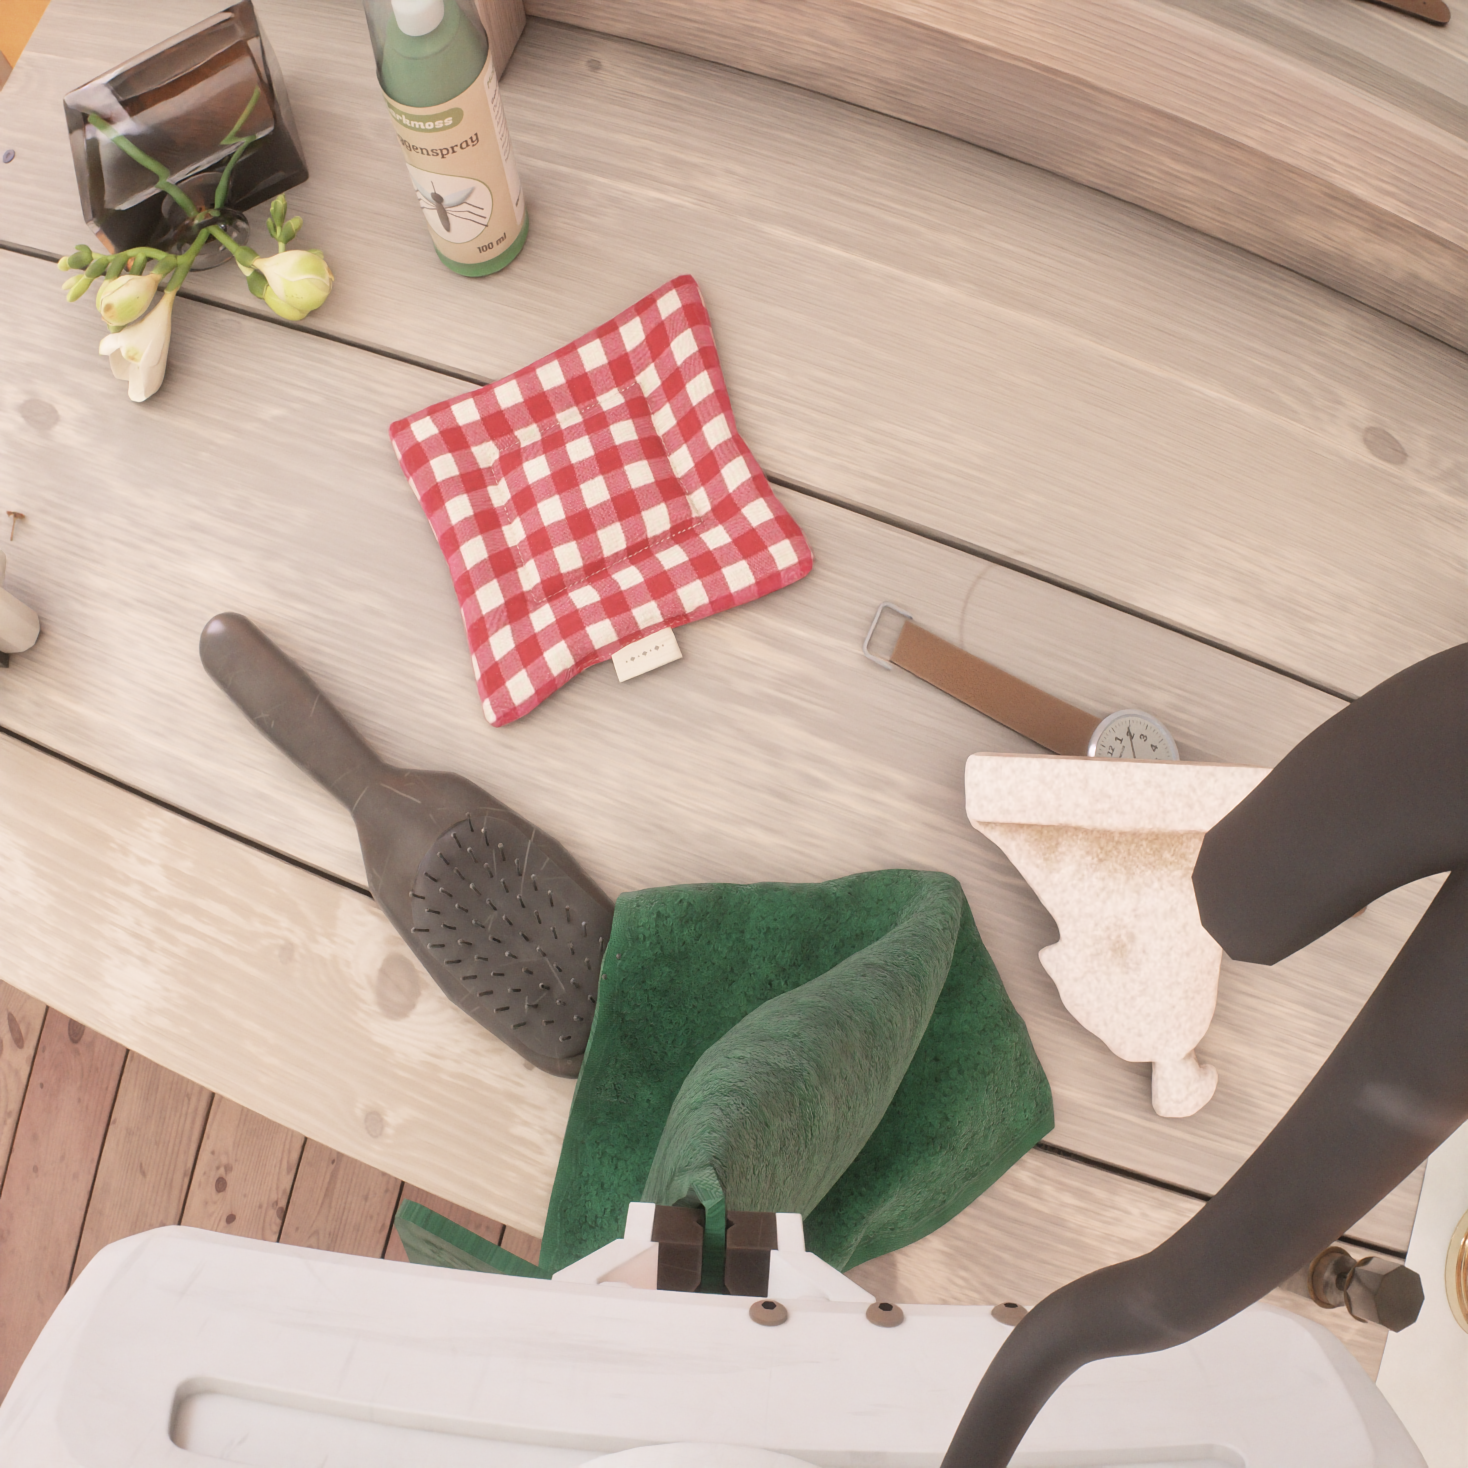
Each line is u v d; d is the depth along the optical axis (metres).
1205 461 0.526
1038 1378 0.092
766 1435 0.152
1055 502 0.520
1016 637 0.508
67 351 0.529
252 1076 0.468
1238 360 0.536
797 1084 0.310
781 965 0.465
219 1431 0.141
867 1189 0.440
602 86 0.558
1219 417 0.530
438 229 0.504
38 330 0.531
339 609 0.506
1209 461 0.526
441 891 0.444
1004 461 0.523
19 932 0.476
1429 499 0.526
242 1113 1.288
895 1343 0.175
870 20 0.500
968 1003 0.464
